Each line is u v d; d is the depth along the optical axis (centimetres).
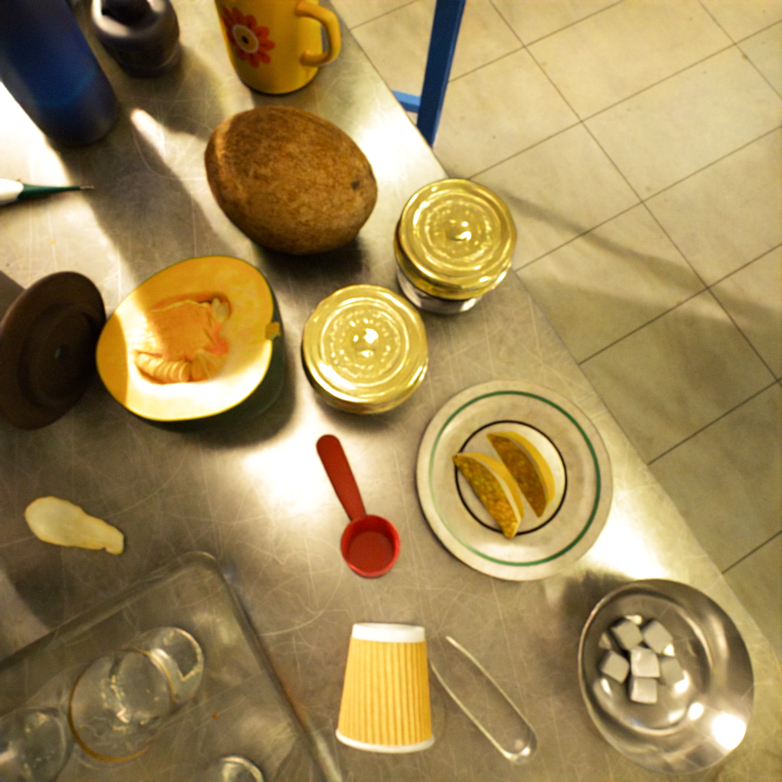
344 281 43.0
